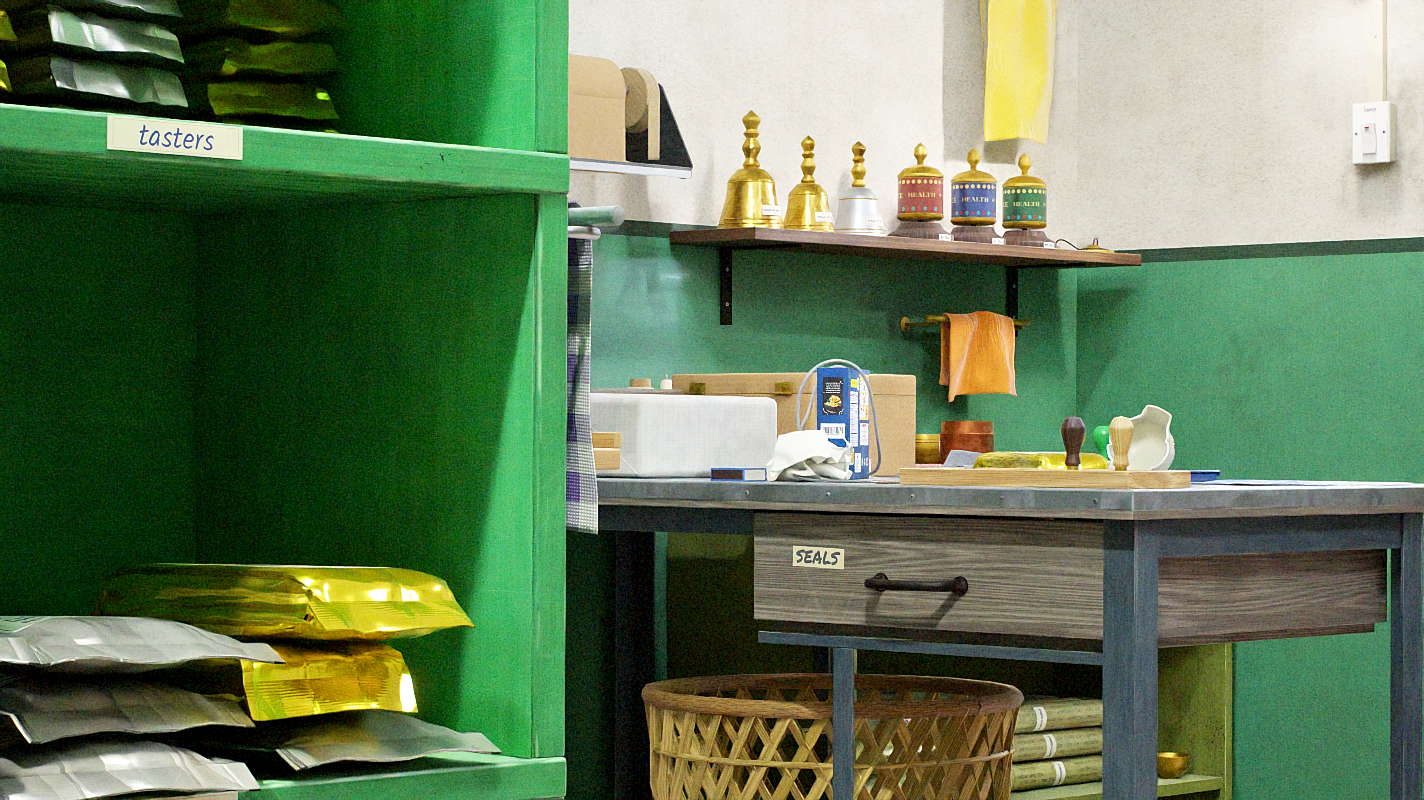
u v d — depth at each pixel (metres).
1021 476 3.338
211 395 1.697
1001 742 3.811
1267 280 5.013
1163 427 3.525
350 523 1.617
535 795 1.516
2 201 1.611
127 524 1.674
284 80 1.607
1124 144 5.207
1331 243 4.933
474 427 1.553
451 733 1.497
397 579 1.459
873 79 4.912
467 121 1.560
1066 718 4.818
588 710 4.476
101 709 1.358
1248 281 5.038
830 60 4.842
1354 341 4.903
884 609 3.479
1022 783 4.743
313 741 1.441
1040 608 3.331
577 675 4.461
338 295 1.626
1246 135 5.044
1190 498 3.282
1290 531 3.455
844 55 4.865
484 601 1.547
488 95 1.549
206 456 1.699
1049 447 5.218
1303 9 4.974
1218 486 3.451
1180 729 5.029
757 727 3.700
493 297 1.545
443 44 1.573
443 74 1.572
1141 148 5.184
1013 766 4.743
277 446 1.658
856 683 4.096
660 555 4.578
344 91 1.624
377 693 1.454
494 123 1.546
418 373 1.582
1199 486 3.444
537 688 1.521
